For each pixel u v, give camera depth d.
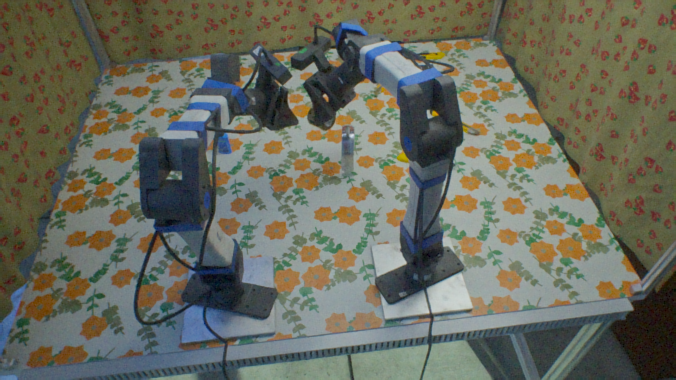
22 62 1.196
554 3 1.370
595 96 1.209
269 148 1.376
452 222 1.193
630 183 1.092
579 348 1.283
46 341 0.989
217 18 1.612
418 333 1.002
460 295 1.044
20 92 1.163
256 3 1.575
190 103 0.833
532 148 1.371
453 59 1.675
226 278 0.984
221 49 1.698
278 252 1.136
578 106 1.279
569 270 1.099
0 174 1.060
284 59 1.679
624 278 1.083
